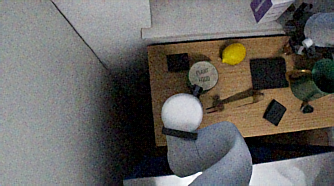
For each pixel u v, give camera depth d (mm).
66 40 573
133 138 1728
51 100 464
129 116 1648
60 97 510
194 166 457
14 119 332
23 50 372
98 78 869
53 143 454
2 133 301
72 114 574
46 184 406
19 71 356
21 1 371
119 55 925
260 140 1735
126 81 1357
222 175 349
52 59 484
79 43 675
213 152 449
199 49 815
